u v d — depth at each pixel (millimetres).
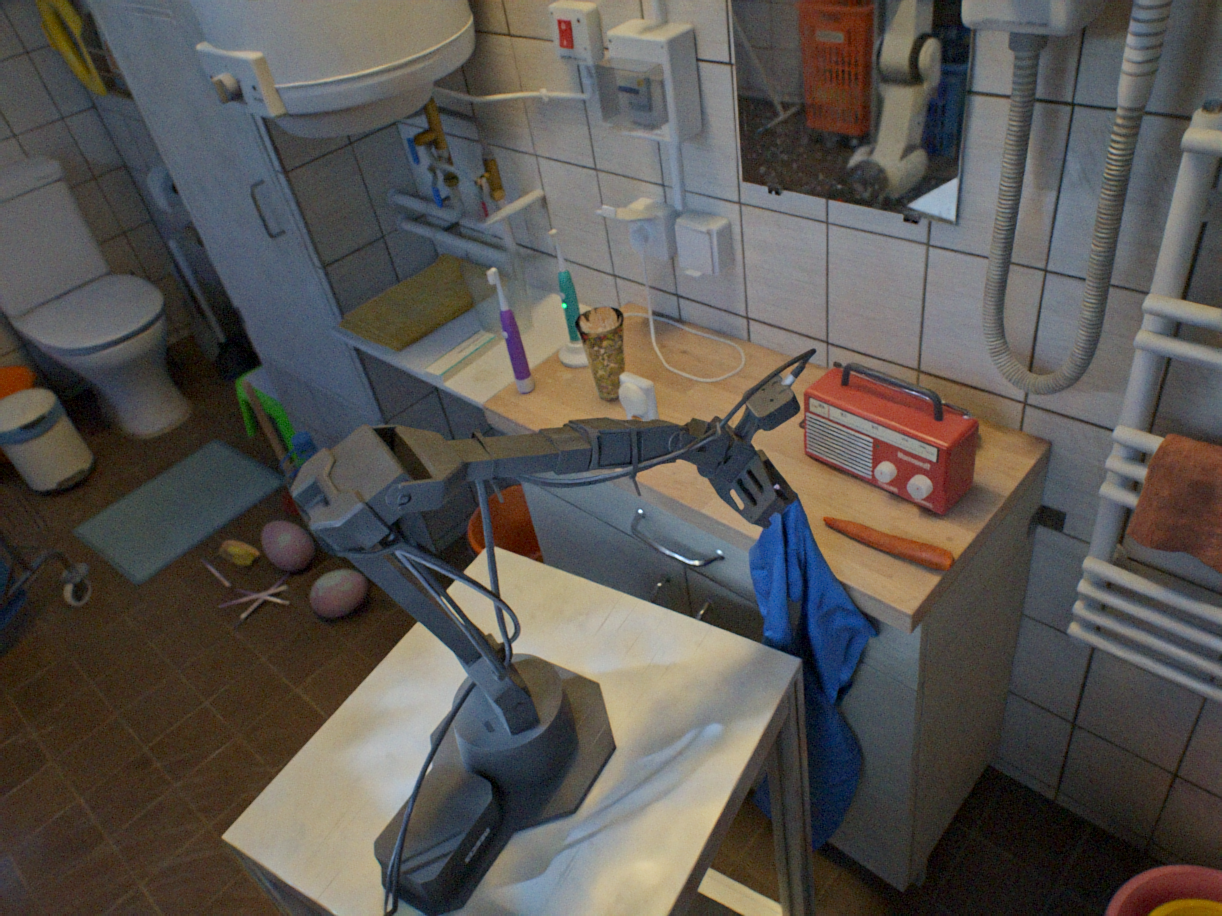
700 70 1356
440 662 1169
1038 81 1050
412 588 835
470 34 1494
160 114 2065
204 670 2307
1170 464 1084
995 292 1167
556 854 955
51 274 3077
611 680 1109
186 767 2093
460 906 925
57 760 2162
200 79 1830
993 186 1153
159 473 2980
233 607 2462
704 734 1035
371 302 1955
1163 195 1029
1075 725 1596
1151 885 1519
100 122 3192
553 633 1178
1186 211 947
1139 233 1068
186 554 2655
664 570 1522
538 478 884
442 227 2082
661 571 1531
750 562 1217
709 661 1110
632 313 1719
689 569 1463
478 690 1024
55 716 2264
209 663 2322
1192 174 924
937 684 1292
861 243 1332
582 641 1161
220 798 2018
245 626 2402
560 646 1160
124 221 3354
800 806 1248
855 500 1262
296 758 1092
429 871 904
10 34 2932
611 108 1519
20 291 3028
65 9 2714
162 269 3506
